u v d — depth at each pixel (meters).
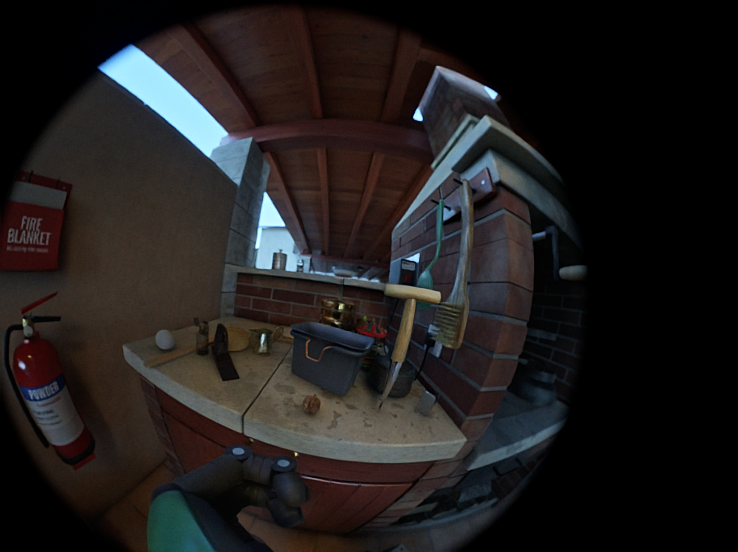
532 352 0.297
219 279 1.070
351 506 0.260
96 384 0.326
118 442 0.350
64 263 0.215
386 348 0.728
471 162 0.164
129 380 0.476
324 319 0.580
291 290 0.941
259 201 1.359
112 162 0.253
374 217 2.527
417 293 0.246
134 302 0.506
